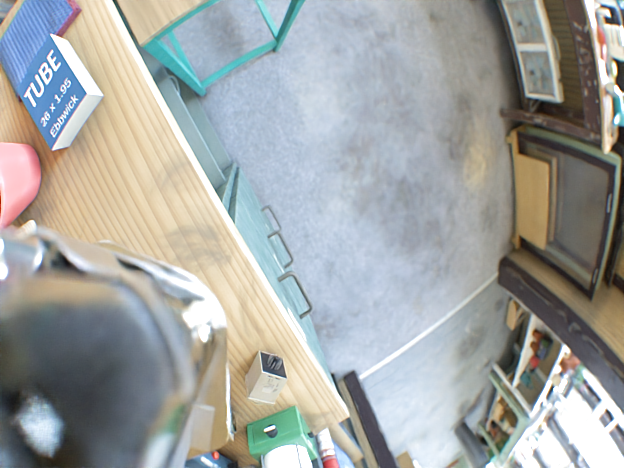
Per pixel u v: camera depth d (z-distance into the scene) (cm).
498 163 128.9
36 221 22.5
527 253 156.9
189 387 6.1
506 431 292.0
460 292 171.8
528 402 248.5
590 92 41.3
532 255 152.3
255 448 43.7
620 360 60.6
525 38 70.5
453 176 127.5
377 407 212.3
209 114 91.6
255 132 99.7
